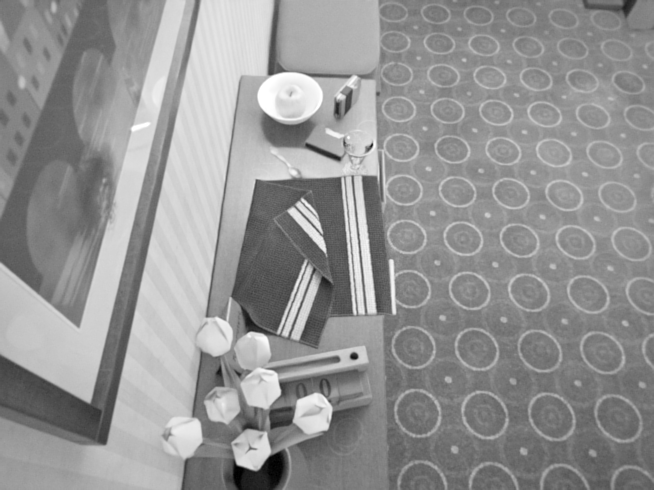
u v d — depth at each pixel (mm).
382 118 2317
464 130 2297
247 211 1119
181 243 815
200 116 914
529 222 2074
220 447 575
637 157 2252
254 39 1570
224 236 1087
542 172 2197
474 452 1648
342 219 1113
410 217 2068
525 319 1872
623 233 2062
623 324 1874
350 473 873
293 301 1016
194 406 920
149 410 683
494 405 1721
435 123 2312
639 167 2226
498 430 1682
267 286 1030
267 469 741
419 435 1668
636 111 2384
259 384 469
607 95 2428
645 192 2163
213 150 1031
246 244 1069
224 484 624
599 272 1974
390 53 2521
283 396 853
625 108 2391
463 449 1651
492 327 1853
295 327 992
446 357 1795
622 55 2564
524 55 2543
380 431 907
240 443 481
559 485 1608
